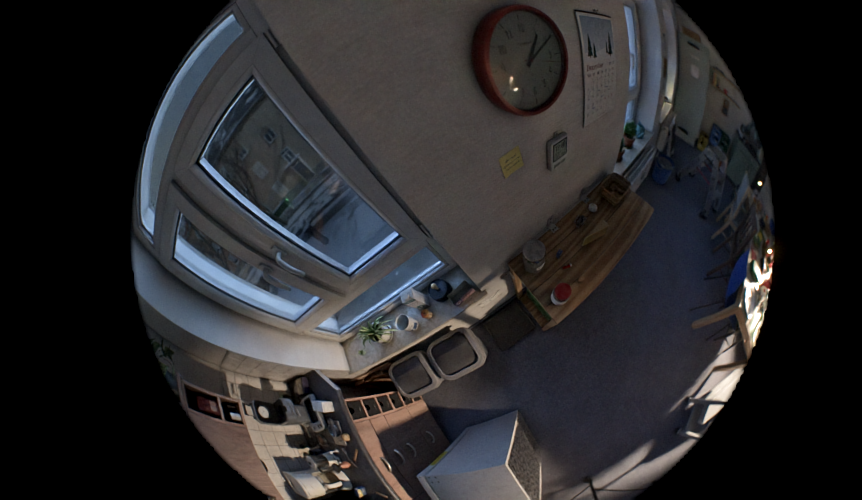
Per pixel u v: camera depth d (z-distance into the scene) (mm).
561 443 741
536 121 458
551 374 1132
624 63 404
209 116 144
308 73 175
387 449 587
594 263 761
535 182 641
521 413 1032
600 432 652
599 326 1168
